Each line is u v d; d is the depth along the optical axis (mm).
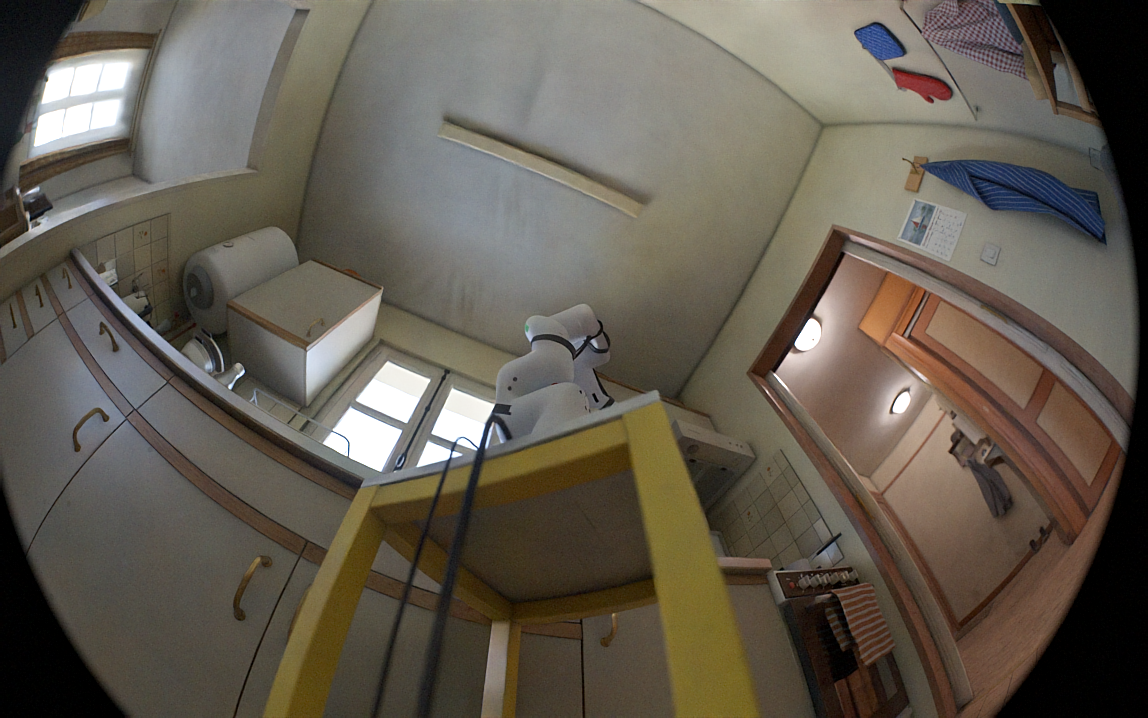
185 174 1878
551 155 1893
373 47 1545
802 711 328
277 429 528
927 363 1554
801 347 2330
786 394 1683
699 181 1934
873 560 720
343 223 2034
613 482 323
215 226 1202
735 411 1877
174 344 998
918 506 2312
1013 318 487
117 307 406
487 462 305
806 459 1257
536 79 1698
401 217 2034
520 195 1992
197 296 1015
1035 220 332
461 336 2342
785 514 1220
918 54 550
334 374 1472
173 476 324
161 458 326
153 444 327
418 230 2072
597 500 335
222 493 375
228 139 1823
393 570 458
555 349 705
